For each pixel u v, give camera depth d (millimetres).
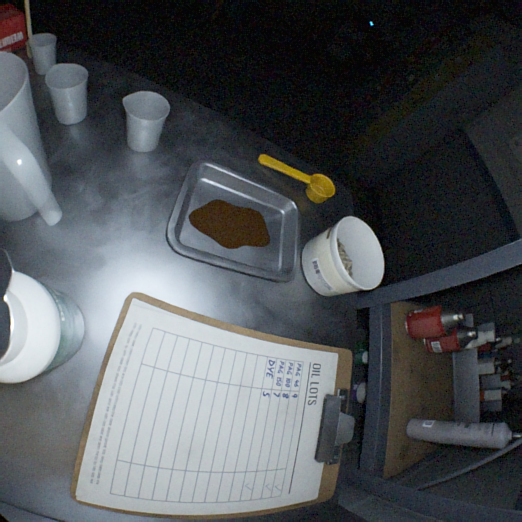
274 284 291
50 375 125
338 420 229
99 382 145
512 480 129
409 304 467
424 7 3384
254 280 279
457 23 1312
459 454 291
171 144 299
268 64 2556
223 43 2275
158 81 1517
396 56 2059
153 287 214
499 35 1256
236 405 196
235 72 2092
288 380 236
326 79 3392
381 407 308
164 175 274
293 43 3524
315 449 205
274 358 242
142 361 174
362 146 2110
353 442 479
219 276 258
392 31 4100
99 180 226
